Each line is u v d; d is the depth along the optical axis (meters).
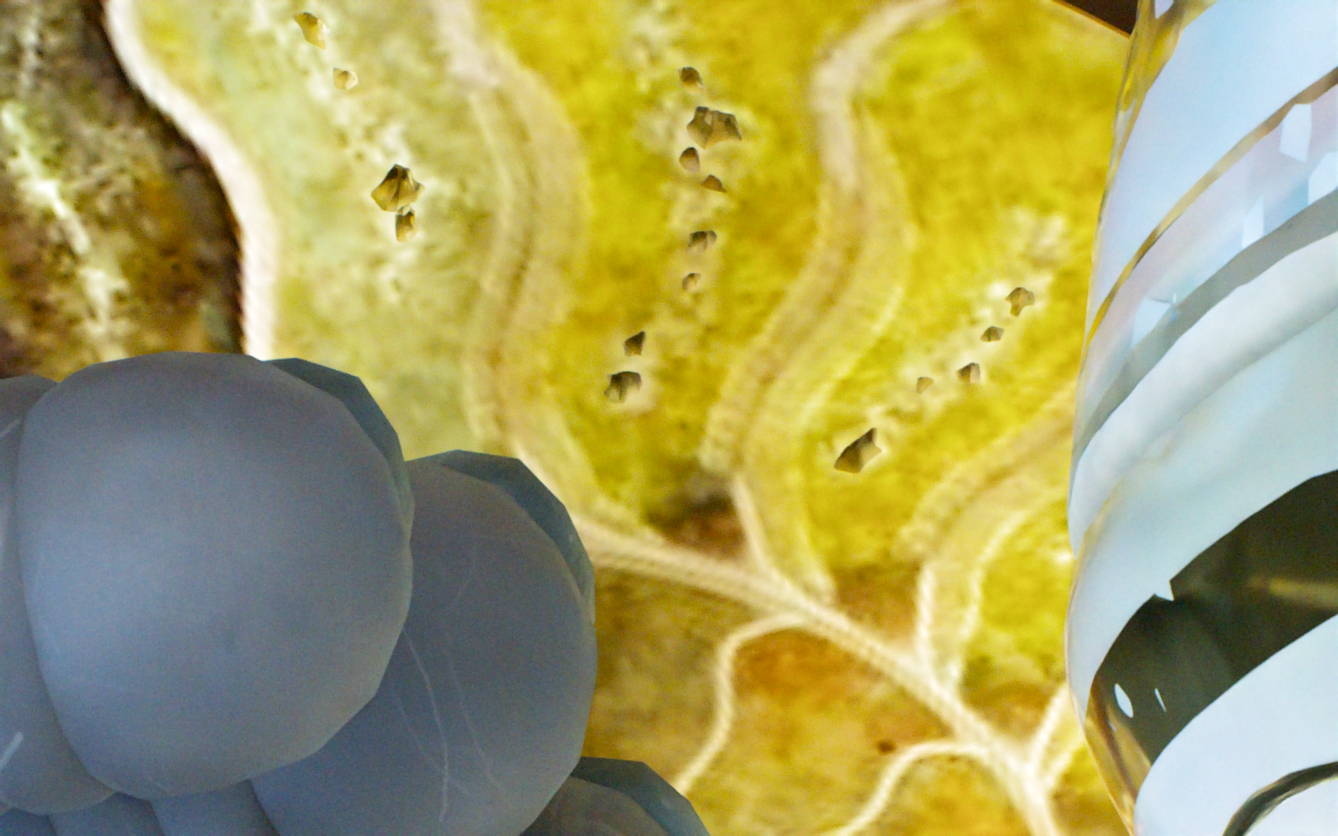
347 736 0.121
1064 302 0.149
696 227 0.148
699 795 0.165
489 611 0.122
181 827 0.123
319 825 0.123
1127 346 0.106
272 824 0.124
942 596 0.158
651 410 0.153
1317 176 0.095
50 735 0.107
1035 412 0.152
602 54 0.144
